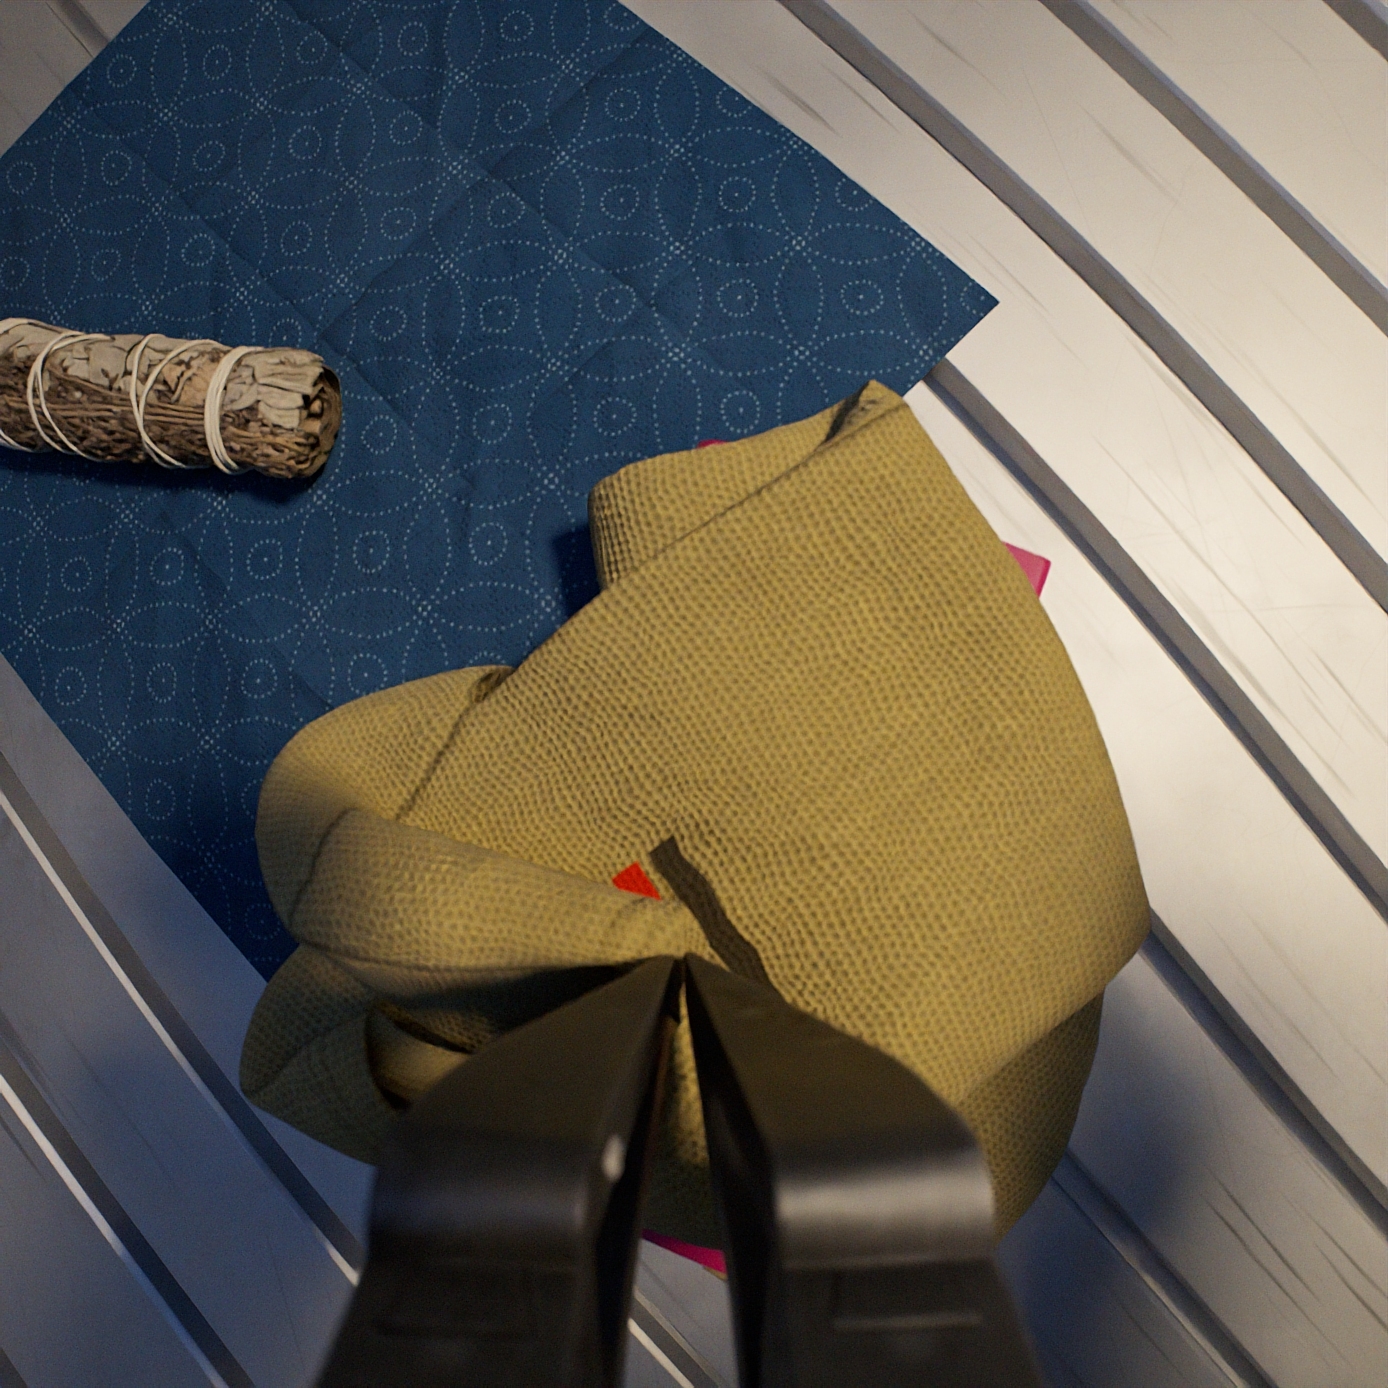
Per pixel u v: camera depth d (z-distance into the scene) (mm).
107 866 211
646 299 206
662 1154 140
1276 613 193
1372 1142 185
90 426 188
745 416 203
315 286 214
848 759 159
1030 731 158
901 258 203
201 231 217
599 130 210
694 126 209
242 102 219
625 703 168
